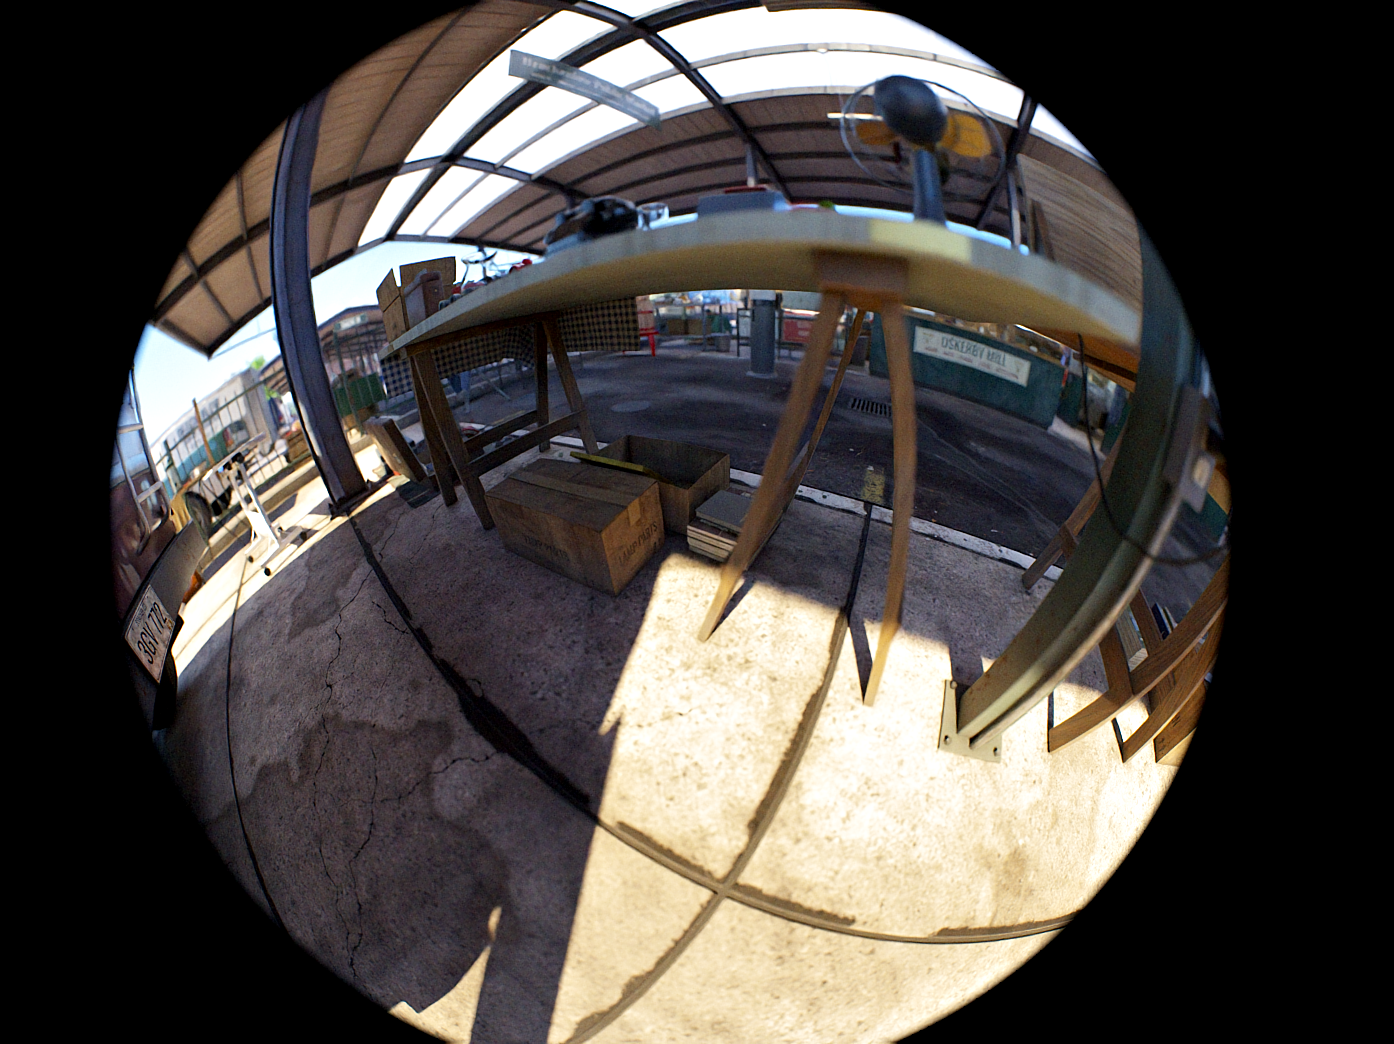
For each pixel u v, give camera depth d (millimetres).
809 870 329
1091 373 2264
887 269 212
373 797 379
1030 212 152
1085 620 218
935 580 818
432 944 155
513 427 1498
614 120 3270
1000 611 674
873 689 531
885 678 610
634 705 630
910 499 344
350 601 864
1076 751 267
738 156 4477
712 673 682
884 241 180
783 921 259
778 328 3729
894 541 382
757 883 326
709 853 382
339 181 1662
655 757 537
